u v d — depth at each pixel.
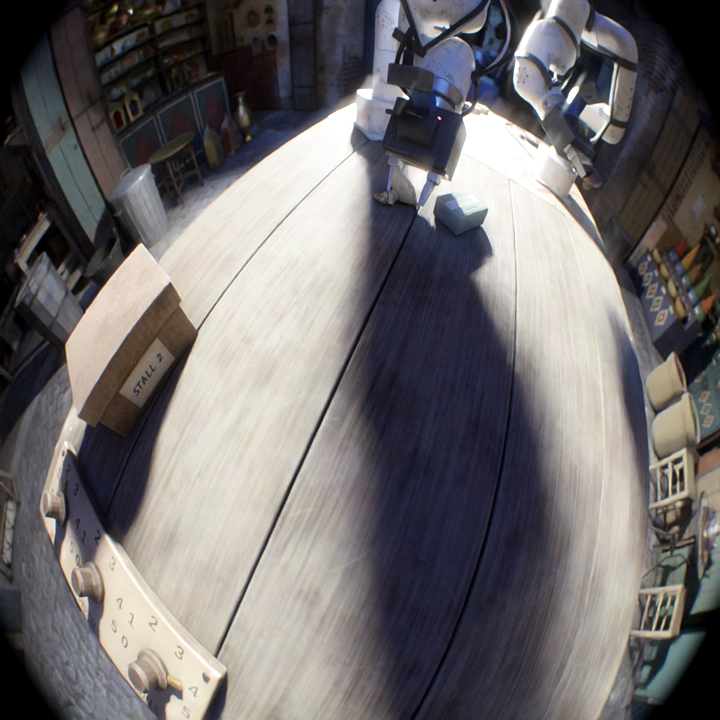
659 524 0.638
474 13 0.134
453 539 0.164
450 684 0.110
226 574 0.144
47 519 0.100
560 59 0.177
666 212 0.954
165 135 1.486
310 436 0.195
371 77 2.831
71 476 0.133
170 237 1.505
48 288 0.698
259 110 2.944
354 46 2.229
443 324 0.245
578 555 0.144
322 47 2.144
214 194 1.733
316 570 0.153
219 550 0.152
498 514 0.170
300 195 0.336
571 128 0.226
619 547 0.136
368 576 0.153
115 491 0.156
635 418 0.203
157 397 0.200
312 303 0.249
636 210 1.318
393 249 0.288
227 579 0.143
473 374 0.223
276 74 2.400
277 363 0.220
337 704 0.105
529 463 0.187
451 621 0.135
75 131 0.558
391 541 0.164
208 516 0.161
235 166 1.962
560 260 0.322
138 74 1.403
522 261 0.303
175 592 0.129
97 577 0.097
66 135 0.479
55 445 0.764
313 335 0.233
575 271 0.316
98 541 0.117
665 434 0.768
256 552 0.155
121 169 1.113
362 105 0.422
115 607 0.095
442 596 0.145
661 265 1.192
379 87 0.377
